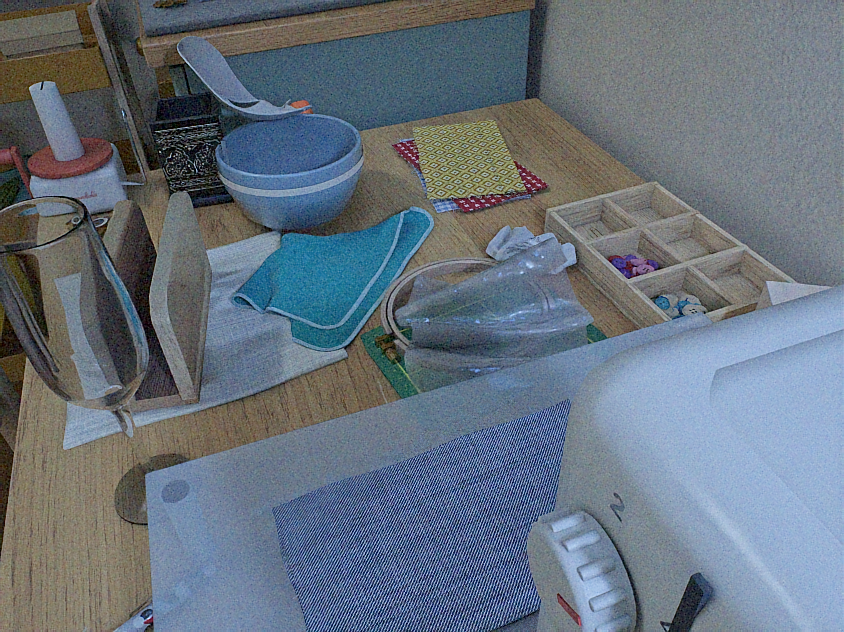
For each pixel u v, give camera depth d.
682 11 0.677
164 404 0.521
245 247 0.694
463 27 0.892
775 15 0.574
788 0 0.559
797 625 0.091
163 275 0.489
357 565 0.337
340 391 0.536
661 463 0.113
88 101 1.651
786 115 0.589
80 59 1.179
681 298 0.586
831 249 0.580
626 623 0.120
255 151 0.747
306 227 0.691
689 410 0.116
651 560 0.113
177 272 0.515
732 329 0.133
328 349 0.567
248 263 0.672
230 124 0.863
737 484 0.105
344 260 0.664
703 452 0.111
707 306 0.582
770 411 0.112
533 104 0.946
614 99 0.824
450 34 0.892
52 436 0.512
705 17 0.650
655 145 0.771
